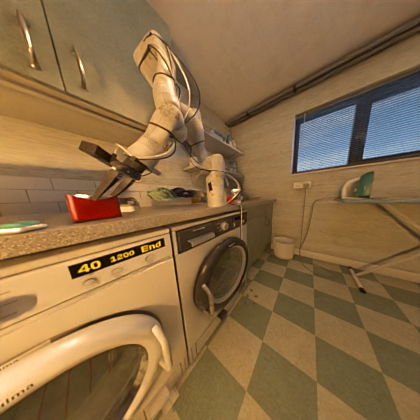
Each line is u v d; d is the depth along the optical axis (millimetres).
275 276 1040
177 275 412
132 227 275
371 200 730
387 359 499
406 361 491
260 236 1182
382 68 834
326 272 1065
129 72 483
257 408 397
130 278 295
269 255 1411
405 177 856
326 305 751
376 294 816
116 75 453
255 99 1198
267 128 1362
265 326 645
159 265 352
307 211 1267
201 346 542
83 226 215
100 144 662
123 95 474
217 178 546
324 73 931
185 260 427
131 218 289
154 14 535
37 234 178
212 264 487
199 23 663
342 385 437
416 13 659
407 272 925
